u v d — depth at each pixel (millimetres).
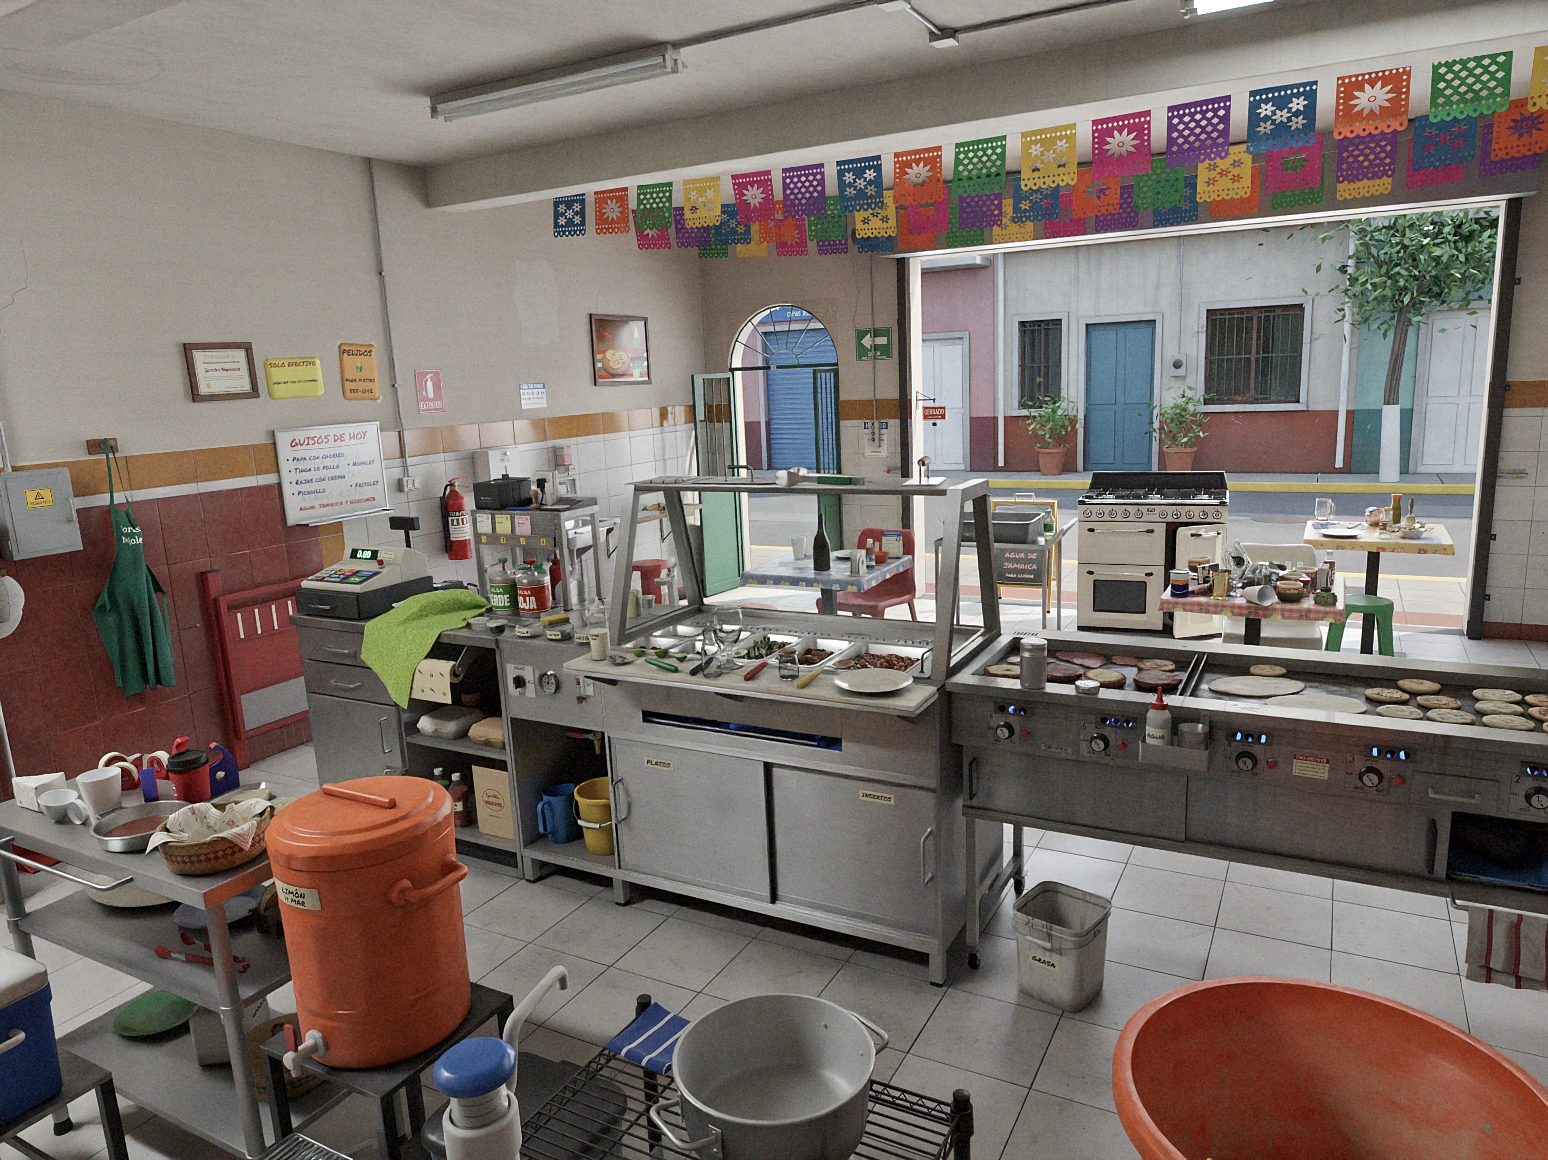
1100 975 2927
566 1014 2953
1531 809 2248
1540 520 6020
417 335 5860
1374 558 5784
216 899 1976
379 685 3914
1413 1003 2821
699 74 4259
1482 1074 1516
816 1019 1605
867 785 3013
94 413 4361
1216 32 3863
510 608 3866
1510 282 5804
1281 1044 1707
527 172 5497
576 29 3642
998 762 2855
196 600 4797
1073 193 5772
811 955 3195
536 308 6705
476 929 3437
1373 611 5344
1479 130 5558
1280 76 3846
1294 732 2451
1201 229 6574
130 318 4468
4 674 4111
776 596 8332
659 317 7907
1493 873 2418
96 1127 2571
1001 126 4471
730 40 3842
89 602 4381
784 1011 1621
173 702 4728
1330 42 3700
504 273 6433
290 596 5232
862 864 3076
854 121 4594
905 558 5617
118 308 4421
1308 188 5760
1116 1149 2352
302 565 5282
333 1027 1877
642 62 3917
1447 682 2704
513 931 3415
